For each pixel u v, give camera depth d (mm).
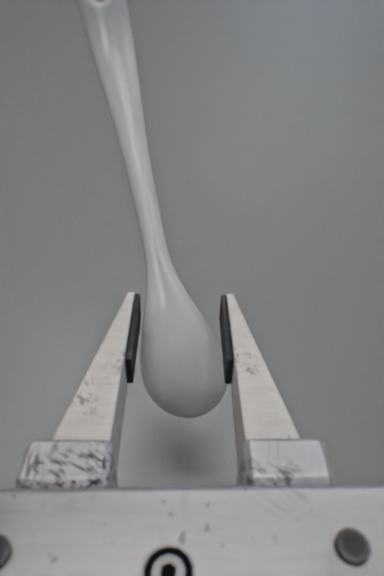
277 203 307
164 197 302
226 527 82
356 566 77
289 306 263
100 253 273
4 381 225
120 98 145
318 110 368
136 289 261
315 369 243
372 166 336
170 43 404
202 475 209
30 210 286
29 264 264
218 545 79
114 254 273
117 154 321
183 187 308
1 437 211
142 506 84
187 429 220
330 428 226
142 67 381
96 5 139
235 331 144
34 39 390
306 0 469
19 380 226
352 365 246
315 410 230
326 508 86
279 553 79
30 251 269
